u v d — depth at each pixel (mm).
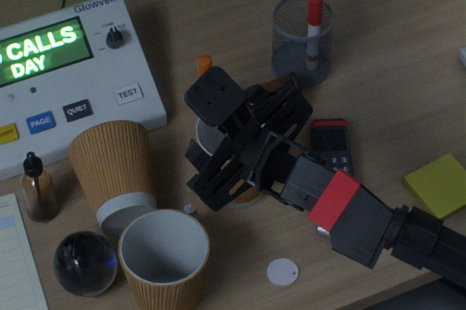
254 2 1724
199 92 1177
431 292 1640
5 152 1515
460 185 1510
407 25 1696
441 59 1656
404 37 1682
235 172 1264
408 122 1587
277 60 1651
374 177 1531
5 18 1707
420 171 1524
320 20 1563
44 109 1538
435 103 1607
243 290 1429
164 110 1564
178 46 1671
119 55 1574
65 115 1537
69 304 1417
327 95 1616
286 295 1424
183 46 1671
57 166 1543
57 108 1541
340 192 1138
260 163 1169
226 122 1191
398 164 1544
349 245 1139
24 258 1454
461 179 1516
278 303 1418
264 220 1491
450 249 1137
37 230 1482
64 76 1554
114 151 1441
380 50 1666
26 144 1522
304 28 1692
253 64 1650
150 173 1458
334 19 1703
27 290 1426
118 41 1552
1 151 1514
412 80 1632
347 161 1514
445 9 1716
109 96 1557
